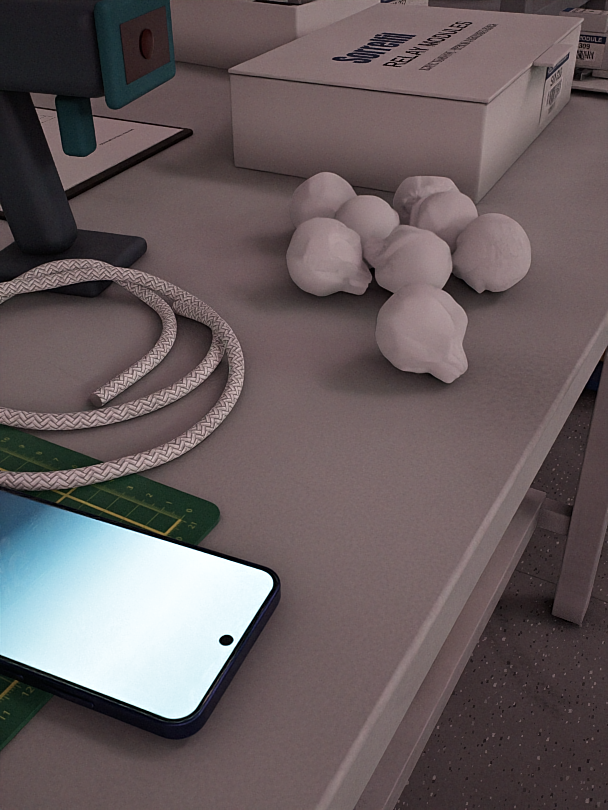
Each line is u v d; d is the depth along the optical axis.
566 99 0.839
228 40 0.954
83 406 0.423
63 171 0.688
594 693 1.371
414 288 0.430
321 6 0.927
